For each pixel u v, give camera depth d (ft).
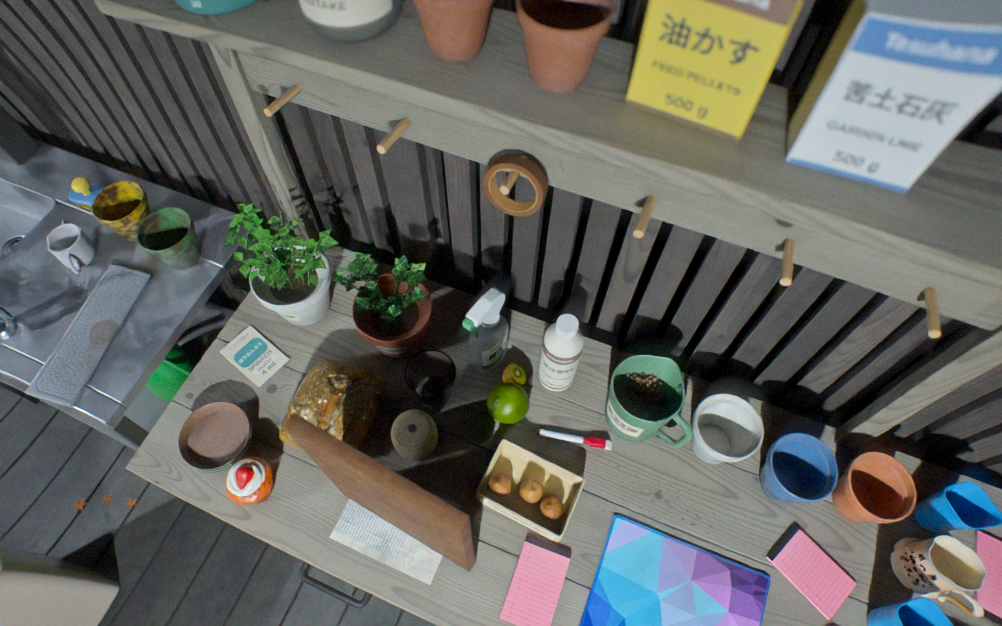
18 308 3.873
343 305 3.841
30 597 4.371
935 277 2.200
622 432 3.319
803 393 3.588
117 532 5.651
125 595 5.356
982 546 3.118
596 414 3.490
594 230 3.116
